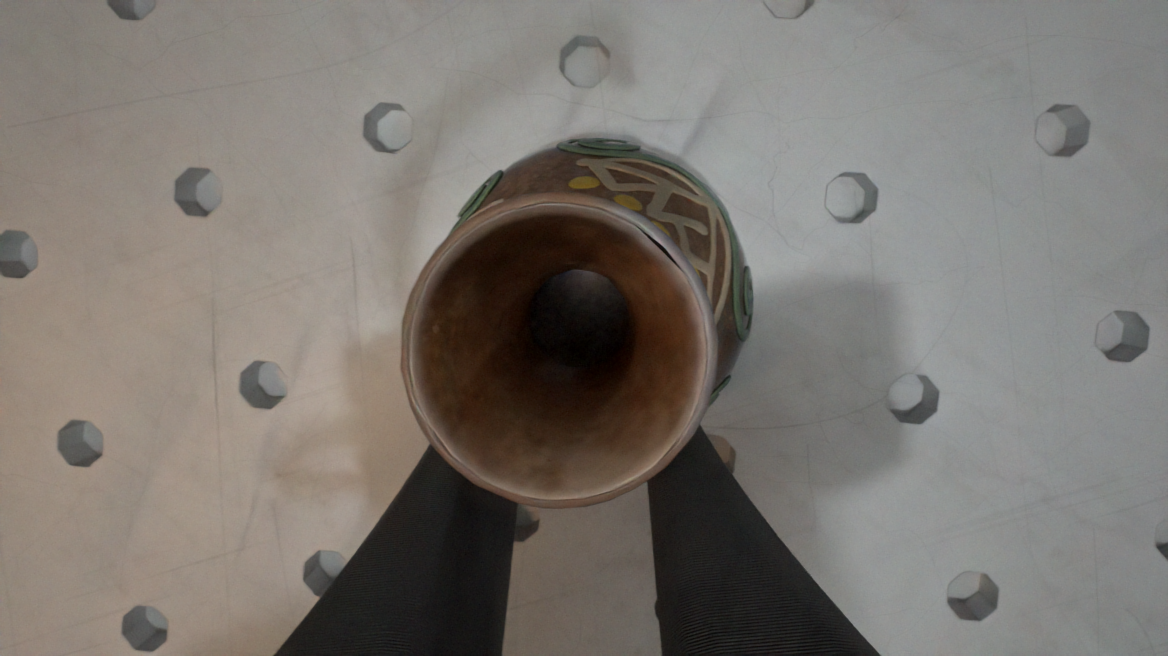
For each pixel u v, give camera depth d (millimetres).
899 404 238
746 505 94
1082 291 221
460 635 92
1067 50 218
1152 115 217
